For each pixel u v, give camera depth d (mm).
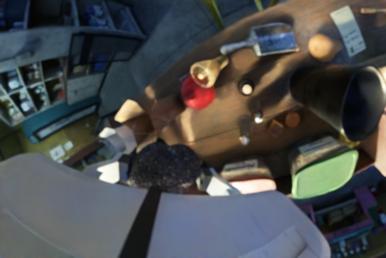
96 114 2477
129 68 1419
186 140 438
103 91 1965
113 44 823
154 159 81
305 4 97
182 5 790
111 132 322
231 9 680
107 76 1706
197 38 937
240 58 245
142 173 72
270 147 315
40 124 864
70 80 1008
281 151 304
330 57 107
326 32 106
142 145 276
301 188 198
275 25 149
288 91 229
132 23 947
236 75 270
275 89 243
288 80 218
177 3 789
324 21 94
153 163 77
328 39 90
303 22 128
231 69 268
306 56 168
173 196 51
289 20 144
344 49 95
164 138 484
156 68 1263
